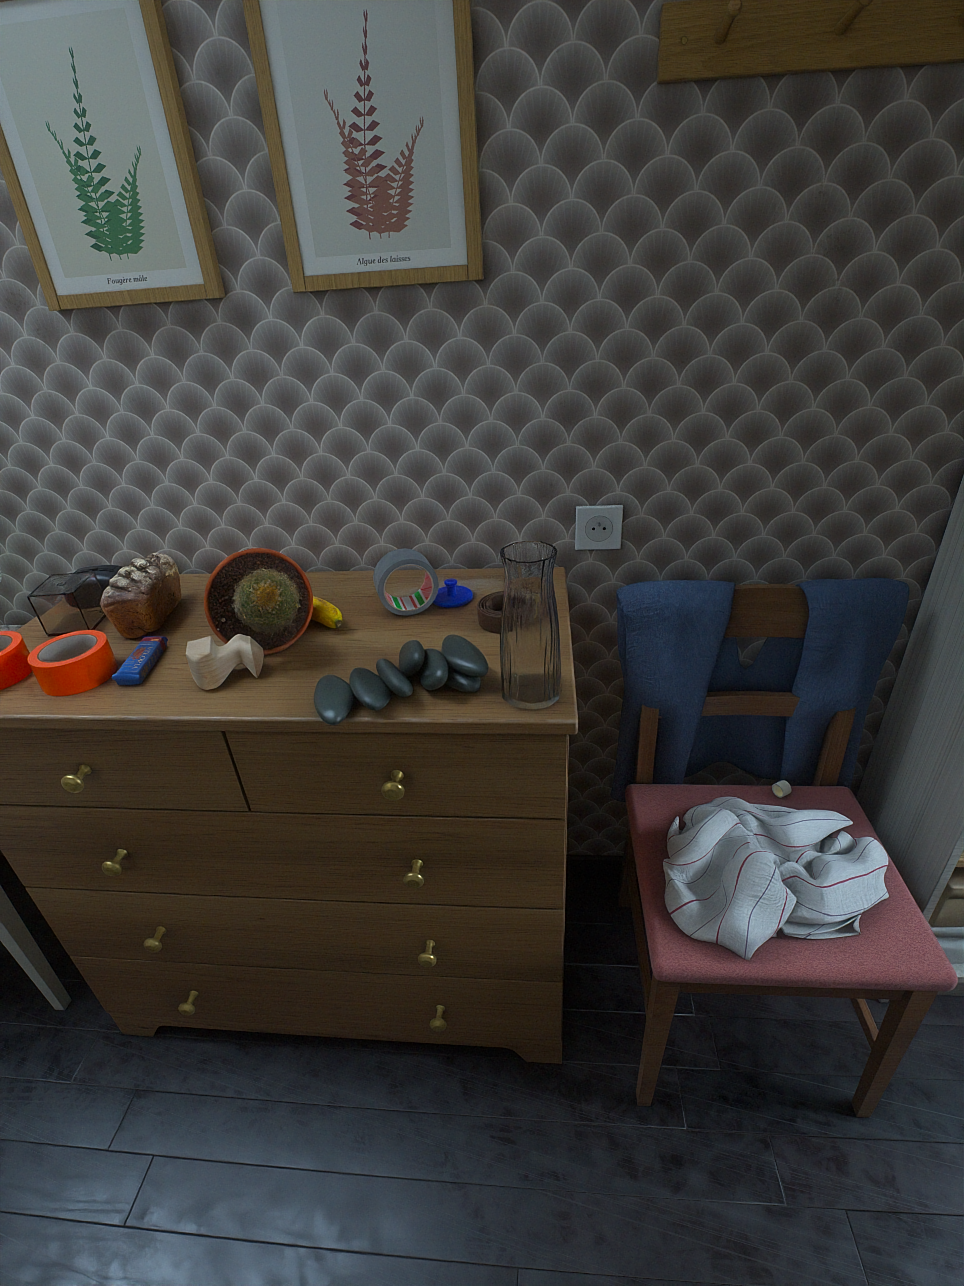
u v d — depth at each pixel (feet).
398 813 2.995
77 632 3.153
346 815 3.038
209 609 3.007
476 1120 3.846
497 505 3.787
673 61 2.653
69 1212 3.537
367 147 2.897
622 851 5.206
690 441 3.504
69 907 3.629
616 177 2.923
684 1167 3.576
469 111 2.788
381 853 3.151
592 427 3.511
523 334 3.300
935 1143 3.587
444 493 3.776
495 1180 3.579
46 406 3.703
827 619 3.542
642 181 2.922
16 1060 4.282
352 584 3.843
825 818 3.559
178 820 3.156
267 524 3.975
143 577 3.324
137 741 2.901
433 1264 3.277
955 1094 3.792
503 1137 3.760
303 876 3.296
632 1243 3.303
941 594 3.619
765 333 3.201
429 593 3.441
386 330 3.345
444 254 3.094
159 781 3.024
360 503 3.853
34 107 2.912
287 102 2.833
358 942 3.554
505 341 3.324
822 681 3.758
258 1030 4.201
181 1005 3.877
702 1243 3.284
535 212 3.021
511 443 3.593
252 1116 3.928
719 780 4.732
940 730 3.635
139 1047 4.325
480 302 3.240
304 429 3.650
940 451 3.415
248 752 2.876
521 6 2.644
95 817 3.200
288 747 2.839
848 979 2.991
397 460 3.698
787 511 3.657
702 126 2.799
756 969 3.042
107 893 3.525
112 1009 4.194
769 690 4.011
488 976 3.618
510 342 3.325
